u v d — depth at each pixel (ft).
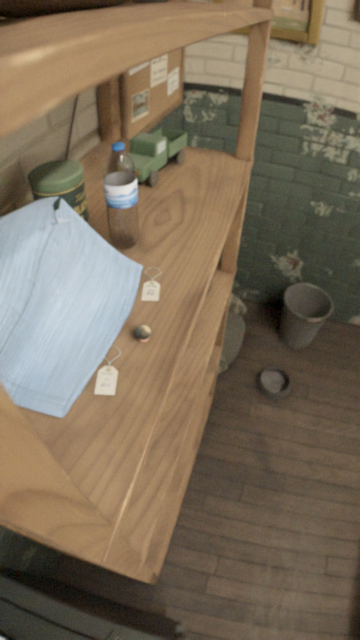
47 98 0.306
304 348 6.750
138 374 1.468
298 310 6.918
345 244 5.945
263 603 3.935
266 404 5.956
